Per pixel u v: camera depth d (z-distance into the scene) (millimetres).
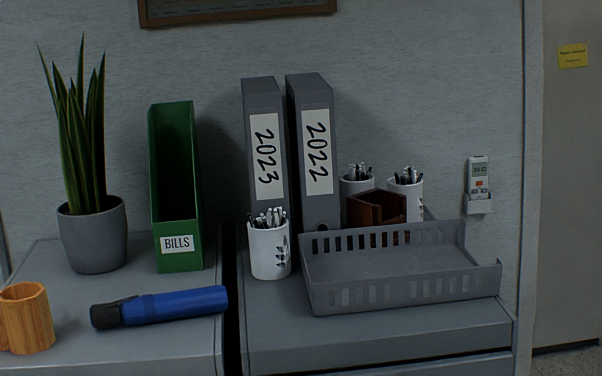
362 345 1186
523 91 1764
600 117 3186
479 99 1761
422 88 1742
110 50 1658
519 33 1720
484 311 1239
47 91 1672
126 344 1216
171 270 1501
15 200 1742
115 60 1666
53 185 1739
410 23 1695
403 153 1786
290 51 1693
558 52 3082
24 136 1699
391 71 1725
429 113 1762
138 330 1264
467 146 1794
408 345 1193
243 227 1741
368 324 1231
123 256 1549
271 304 1333
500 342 1208
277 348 1176
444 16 1695
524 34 1712
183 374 1176
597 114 3181
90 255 1494
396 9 1682
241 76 1701
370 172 1704
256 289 1400
